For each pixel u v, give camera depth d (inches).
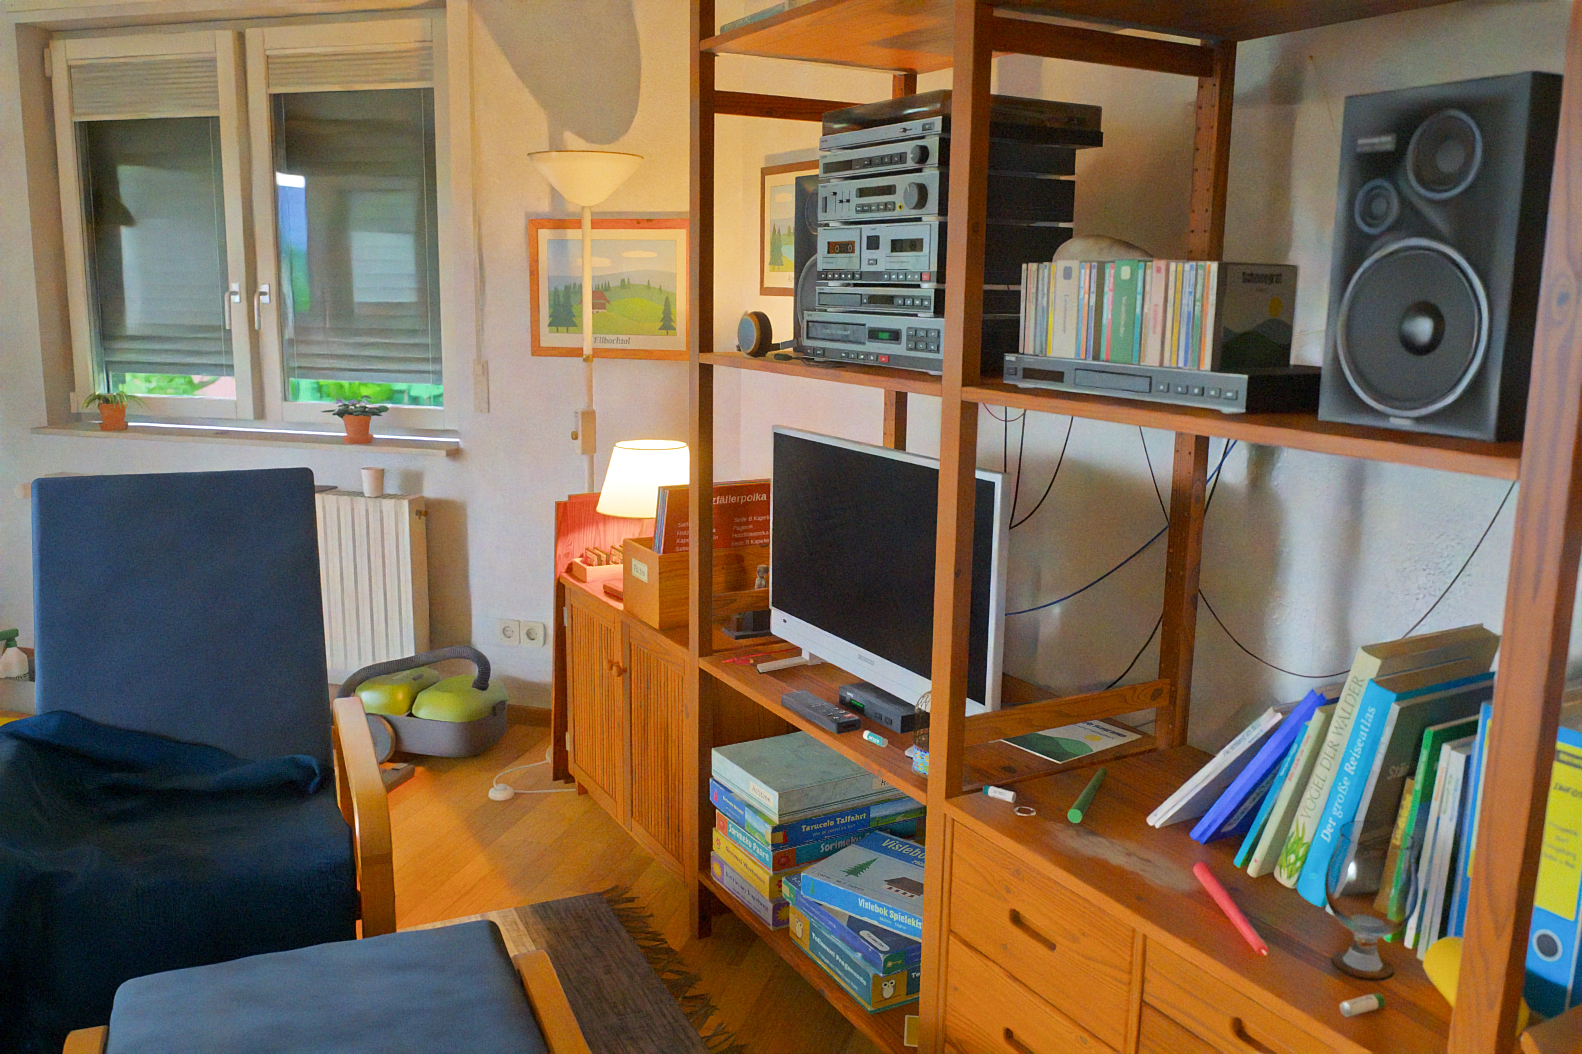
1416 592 73.21
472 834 127.99
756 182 138.02
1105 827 71.21
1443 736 56.66
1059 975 67.01
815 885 91.35
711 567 102.88
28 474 174.98
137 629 100.82
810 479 96.62
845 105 102.60
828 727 87.03
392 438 163.44
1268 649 82.85
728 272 142.99
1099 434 95.04
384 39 153.50
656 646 113.65
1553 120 46.53
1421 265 50.51
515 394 152.68
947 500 72.43
